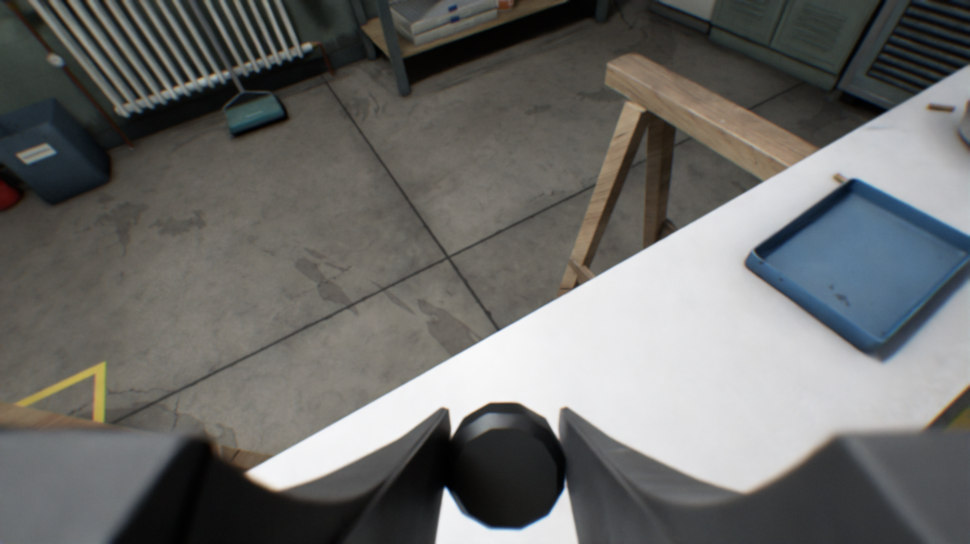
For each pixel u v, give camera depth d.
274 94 2.373
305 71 2.414
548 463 0.117
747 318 0.429
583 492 0.101
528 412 0.125
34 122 1.894
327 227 1.646
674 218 1.502
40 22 1.756
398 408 0.406
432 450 0.106
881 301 0.422
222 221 1.731
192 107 2.247
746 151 0.640
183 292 1.508
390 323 1.341
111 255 1.669
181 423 1.196
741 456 0.351
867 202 0.503
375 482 0.069
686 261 0.481
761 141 0.629
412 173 1.804
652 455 0.359
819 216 0.498
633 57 0.821
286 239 1.627
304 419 1.170
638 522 0.063
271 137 2.094
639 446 0.364
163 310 1.465
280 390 1.232
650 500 0.061
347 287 1.449
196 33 1.959
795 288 0.423
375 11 2.401
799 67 1.955
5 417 0.555
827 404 0.369
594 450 0.088
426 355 1.259
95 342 1.406
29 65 1.825
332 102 2.250
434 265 1.473
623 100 1.996
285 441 1.137
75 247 1.722
